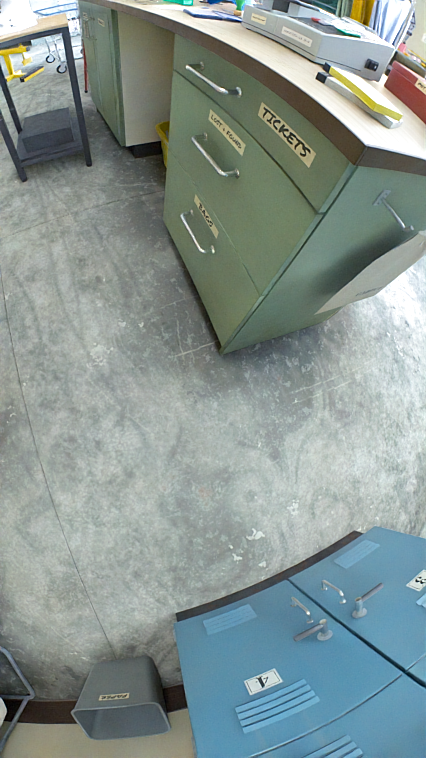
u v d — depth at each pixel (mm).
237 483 992
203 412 1055
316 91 230
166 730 501
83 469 1020
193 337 1120
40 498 997
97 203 1290
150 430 1046
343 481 970
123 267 1198
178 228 996
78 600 902
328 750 120
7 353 1126
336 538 917
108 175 1339
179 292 1164
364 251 527
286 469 995
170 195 937
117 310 1153
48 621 878
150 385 1082
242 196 540
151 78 894
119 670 751
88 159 1309
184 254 1042
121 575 926
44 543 958
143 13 380
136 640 855
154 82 918
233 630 614
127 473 1013
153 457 1024
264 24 274
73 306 1162
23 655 830
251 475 997
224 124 461
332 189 309
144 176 1330
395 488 943
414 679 161
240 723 272
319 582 662
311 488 973
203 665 502
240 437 1030
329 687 270
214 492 988
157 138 1259
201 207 750
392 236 475
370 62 229
